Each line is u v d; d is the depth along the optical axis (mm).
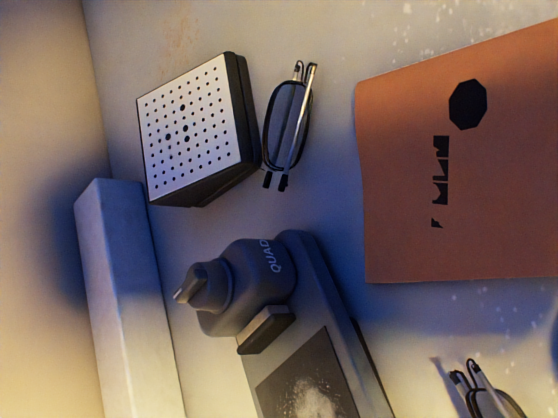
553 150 337
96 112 715
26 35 712
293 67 497
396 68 427
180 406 567
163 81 625
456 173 379
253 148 513
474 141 370
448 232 384
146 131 559
